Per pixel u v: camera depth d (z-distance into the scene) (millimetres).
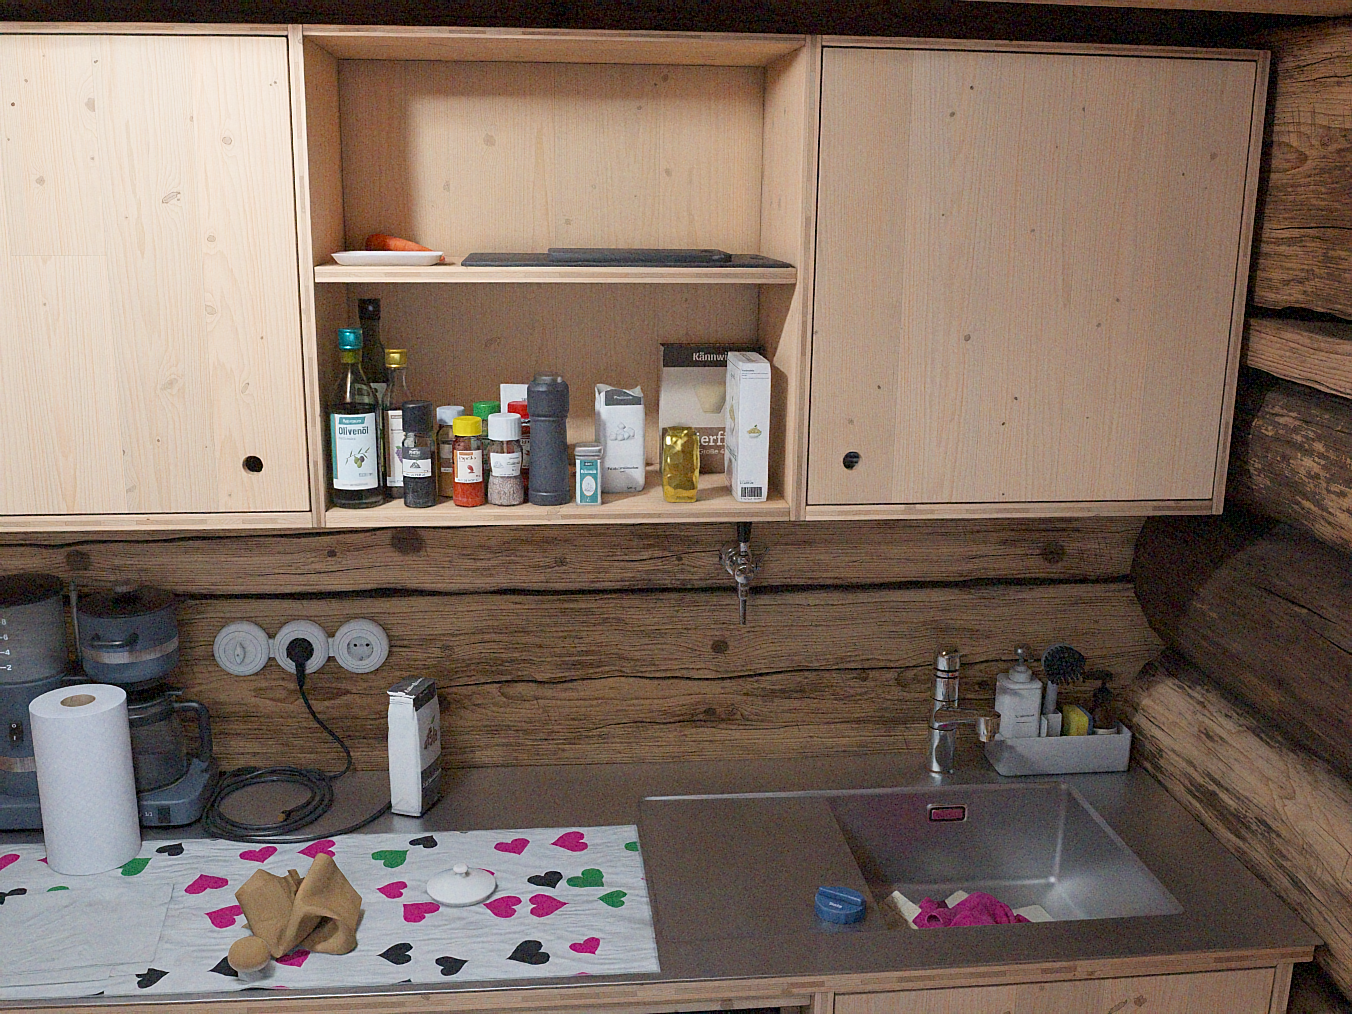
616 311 1941
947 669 2047
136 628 1827
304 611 2018
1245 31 1912
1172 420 1761
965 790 2054
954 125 1640
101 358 1601
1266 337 1712
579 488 1722
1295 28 1636
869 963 1571
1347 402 1640
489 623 2050
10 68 1513
